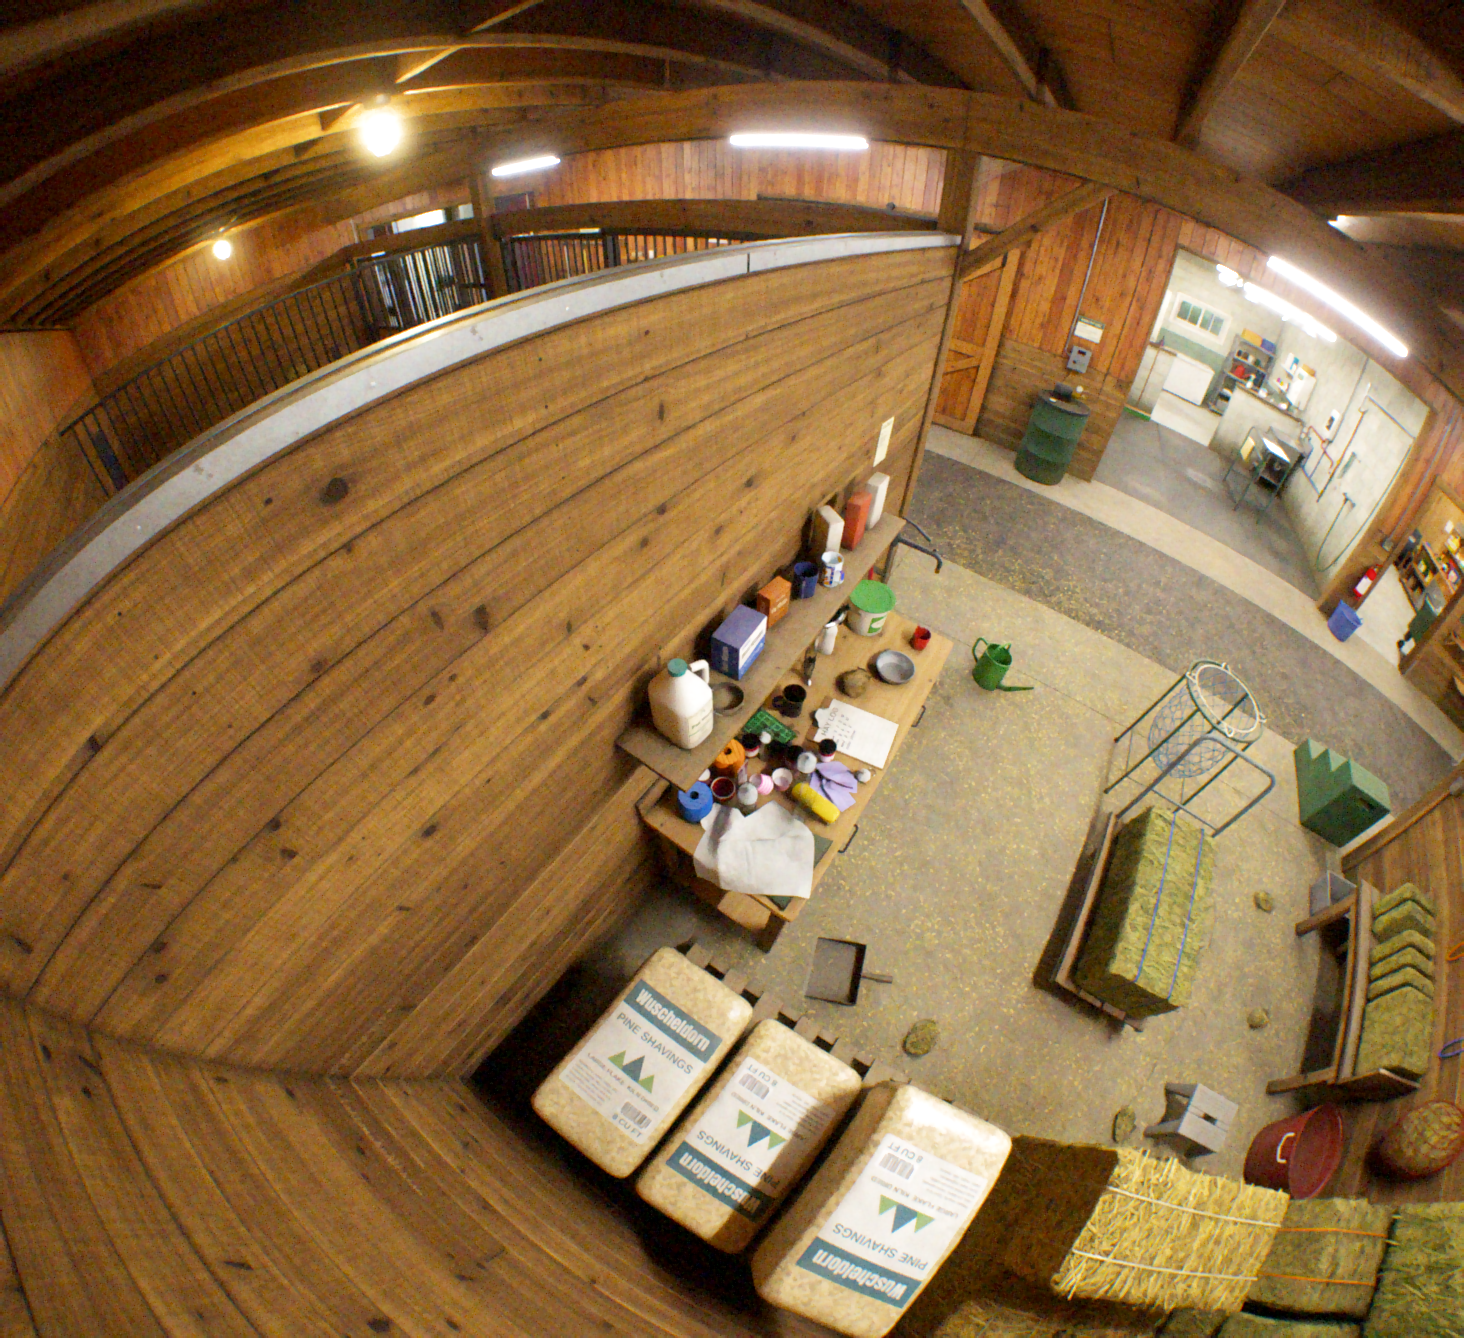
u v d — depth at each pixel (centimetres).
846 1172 93.4
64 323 170.9
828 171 445.1
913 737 293.5
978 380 510.0
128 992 38.3
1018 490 482.4
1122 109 128.2
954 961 210.4
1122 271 348.8
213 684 46.0
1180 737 286.0
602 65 152.7
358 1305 26.6
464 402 60.0
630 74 165.2
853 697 206.3
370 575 60.0
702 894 215.3
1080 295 390.4
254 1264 20.3
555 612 94.8
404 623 67.8
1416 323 62.0
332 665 60.3
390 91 102.1
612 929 209.3
